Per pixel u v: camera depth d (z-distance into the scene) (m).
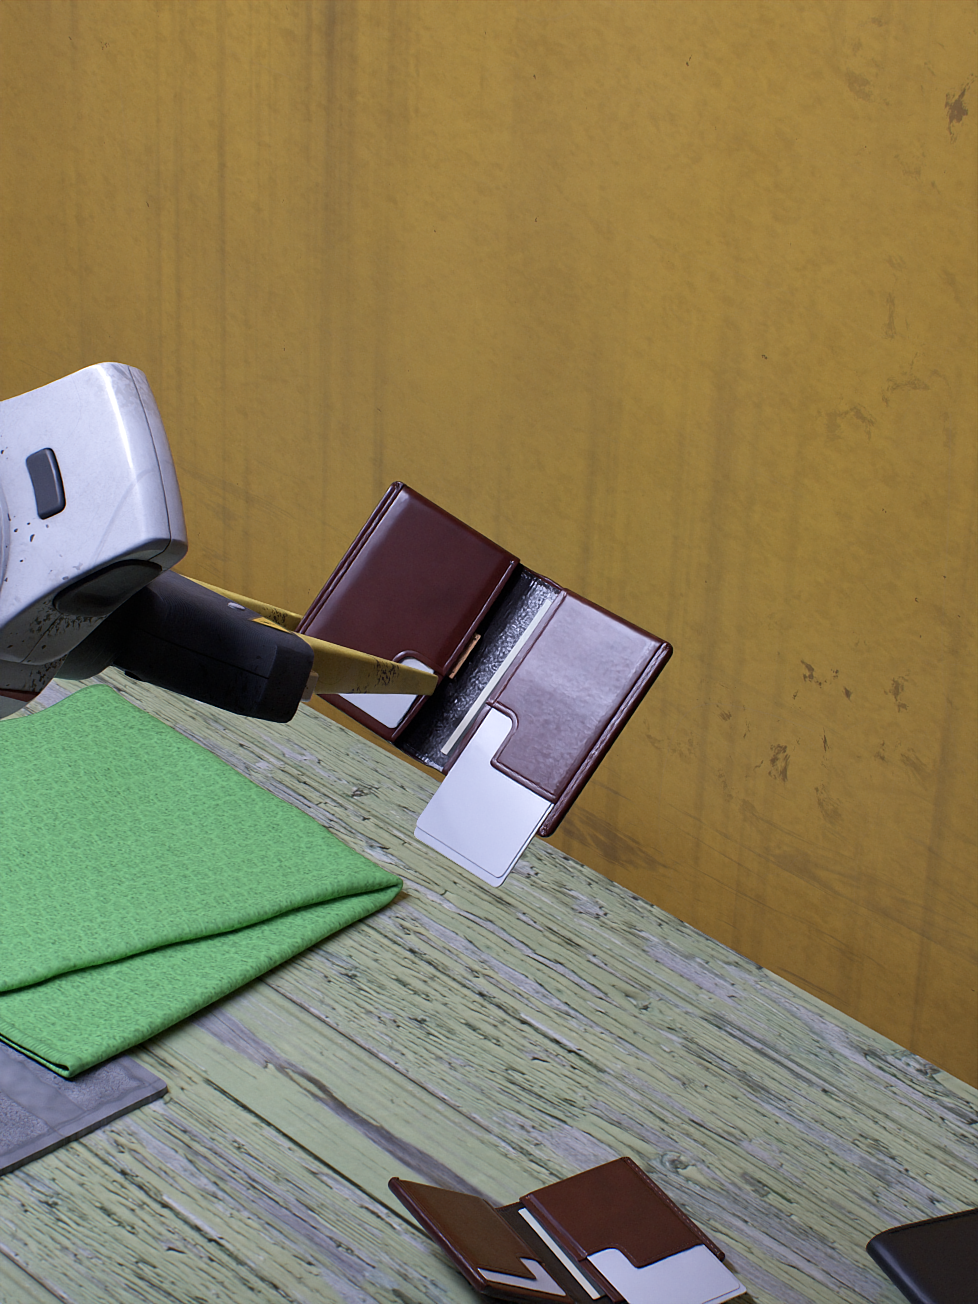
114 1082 1.471
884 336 1.451
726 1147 1.450
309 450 1.787
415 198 1.657
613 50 1.521
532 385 1.635
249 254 1.772
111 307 1.884
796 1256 1.384
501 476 1.674
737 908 1.643
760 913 1.631
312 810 1.696
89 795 1.674
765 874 1.619
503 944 1.590
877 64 1.406
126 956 1.546
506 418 1.657
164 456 0.966
